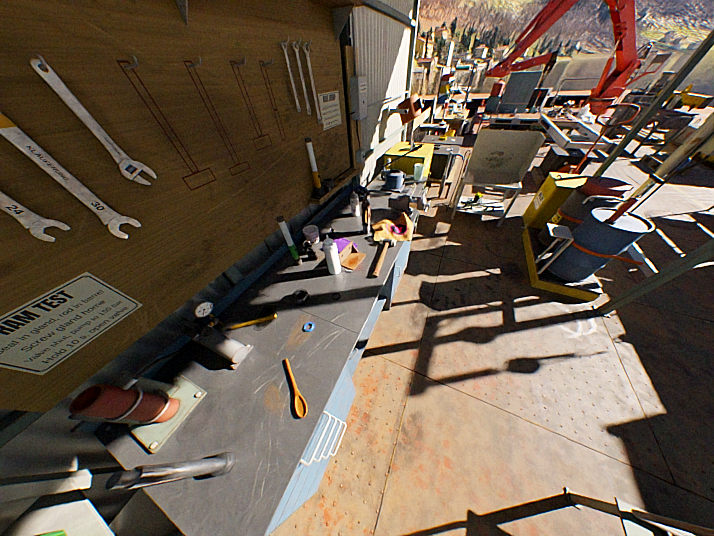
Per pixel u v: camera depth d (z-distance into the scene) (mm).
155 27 508
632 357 1540
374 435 1275
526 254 2367
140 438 606
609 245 1581
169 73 553
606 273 2143
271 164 937
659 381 1421
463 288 2078
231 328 852
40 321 473
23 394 480
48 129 416
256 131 825
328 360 758
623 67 7016
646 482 1090
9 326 438
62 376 529
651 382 1418
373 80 1764
